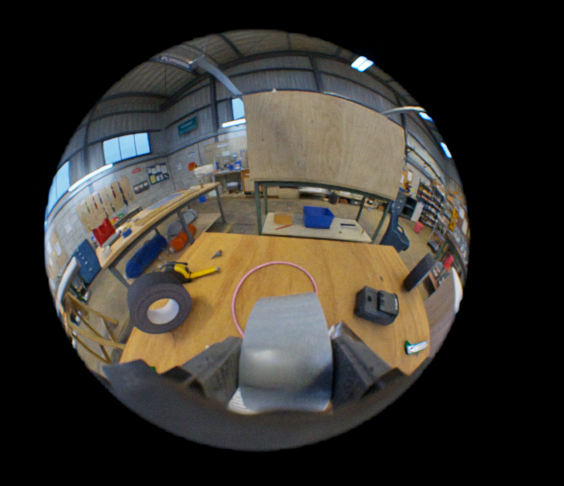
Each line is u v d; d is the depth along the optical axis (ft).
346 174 2.675
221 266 1.095
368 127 1.383
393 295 0.444
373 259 0.926
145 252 3.581
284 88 4.591
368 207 8.231
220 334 0.600
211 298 0.824
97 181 3.040
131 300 0.335
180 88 3.975
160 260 3.979
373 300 0.519
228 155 10.081
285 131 2.390
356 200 9.385
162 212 2.905
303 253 1.147
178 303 0.595
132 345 0.348
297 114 1.949
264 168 3.267
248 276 0.985
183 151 10.259
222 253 1.243
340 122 1.705
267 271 1.013
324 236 4.445
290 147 2.679
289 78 3.693
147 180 9.137
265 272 1.006
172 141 9.765
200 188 5.071
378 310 0.443
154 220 2.613
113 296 2.704
